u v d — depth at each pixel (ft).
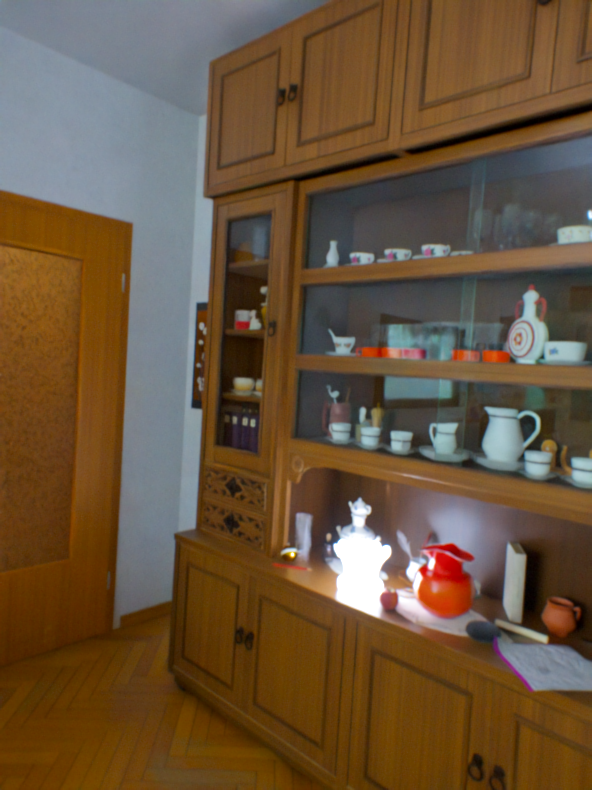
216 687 7.288
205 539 7.681
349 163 6.199
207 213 9.801
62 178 8.366
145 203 9.341
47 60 8.114
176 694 7.812
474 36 5.188
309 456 6.798
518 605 5.692
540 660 4.967
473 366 5.398
